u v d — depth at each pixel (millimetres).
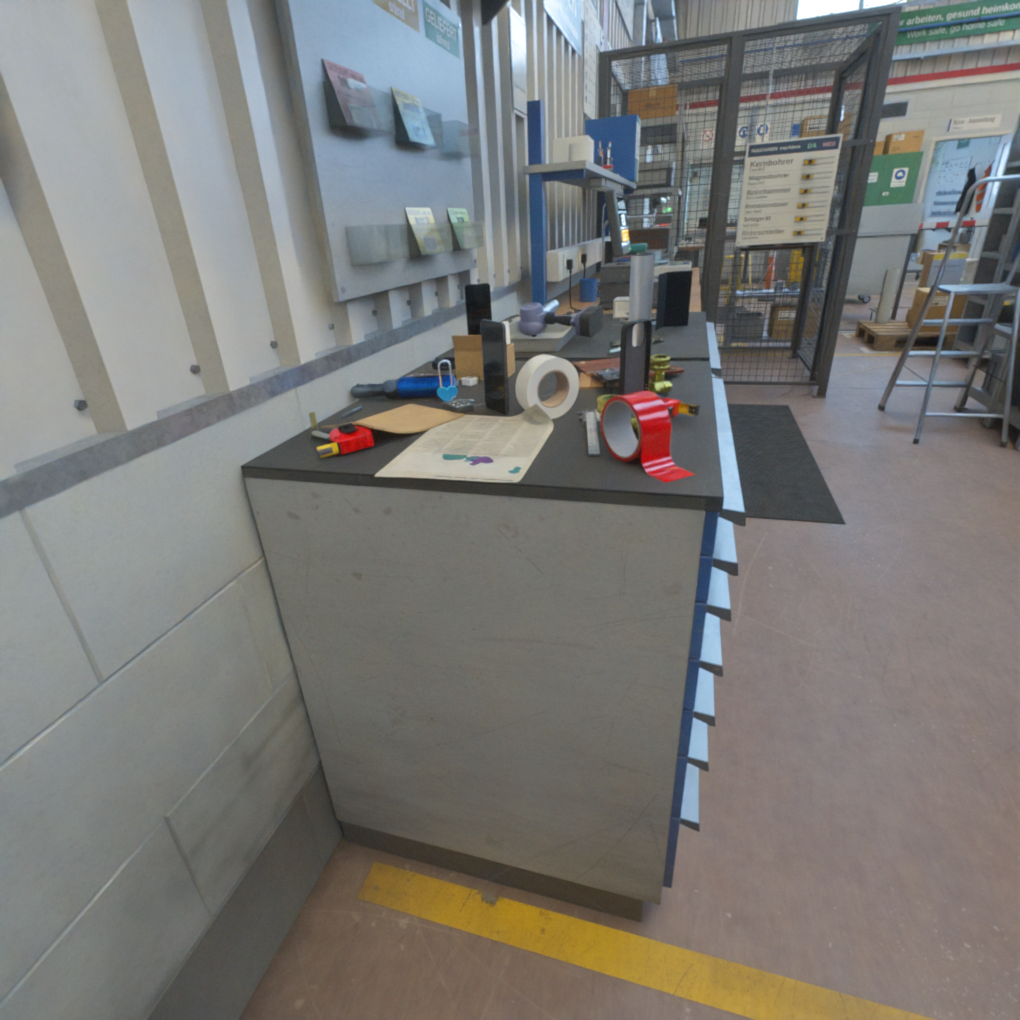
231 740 957
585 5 3120
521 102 2172
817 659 1752
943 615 1899
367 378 1273
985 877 1164
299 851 1166
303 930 1155
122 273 743
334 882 1237
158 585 791
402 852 1269
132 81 718
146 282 777
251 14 916
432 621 933
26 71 591
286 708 1089
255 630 988
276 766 1074
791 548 2330
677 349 1482
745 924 1115
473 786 1088
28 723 641
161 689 810
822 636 1844
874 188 9740
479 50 1753
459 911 1168
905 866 1193
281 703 1073
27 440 650
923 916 1108
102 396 711
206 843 917
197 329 849
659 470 782
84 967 730
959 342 4755
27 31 589
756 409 3954
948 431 3378
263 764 1037
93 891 734
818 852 1230
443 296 1682
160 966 848
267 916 1083
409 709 1044
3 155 597
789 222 3719
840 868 1198
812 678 1683
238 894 999
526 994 1035
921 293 5202
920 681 1647
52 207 625
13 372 631
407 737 1081
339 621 997
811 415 3787
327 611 995
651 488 735
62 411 685
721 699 1632
